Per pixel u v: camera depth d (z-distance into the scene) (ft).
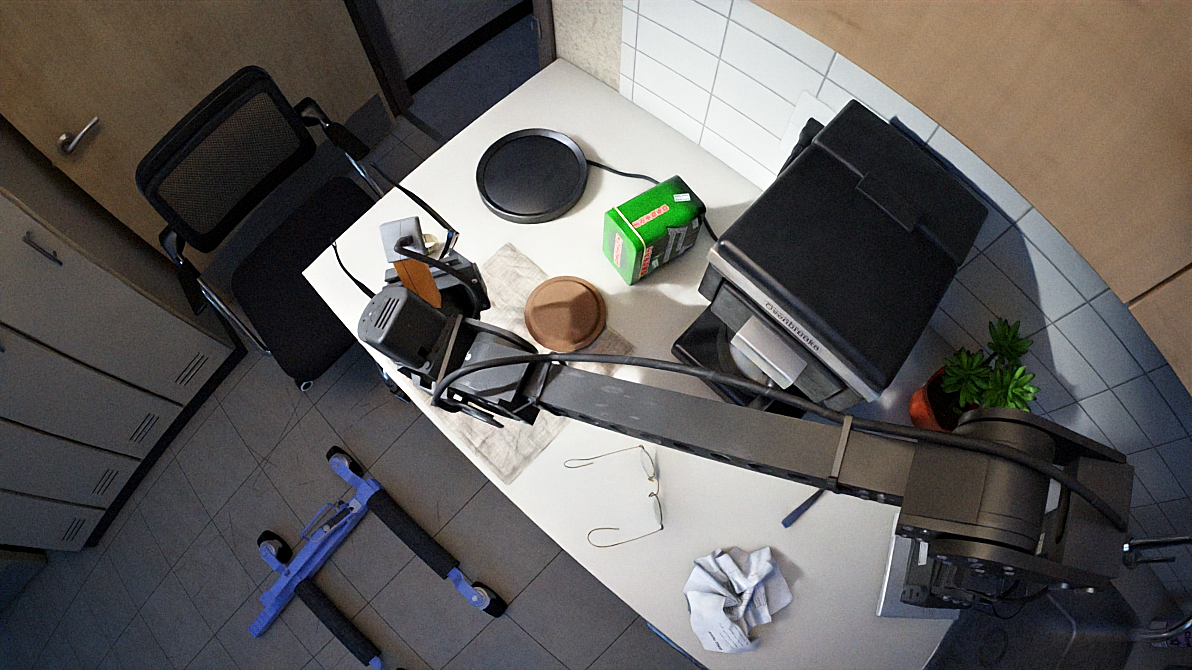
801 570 2.101
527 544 4.940
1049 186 0.648
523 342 1.502
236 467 5.172
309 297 4.070
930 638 1.926
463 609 4.696
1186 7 0.271
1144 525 1.790
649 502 2.236
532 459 2.308
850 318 1.400
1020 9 0.493
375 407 5.442
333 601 4.678
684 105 2.725
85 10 2.405
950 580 1.553
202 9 3.427
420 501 5.089
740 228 1.503
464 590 4.347
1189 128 0.365
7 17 1.779
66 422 3.498
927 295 1.422
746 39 2.076
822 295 1.426
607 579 2.118
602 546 2.098
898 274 1.448
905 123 1.792
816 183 1.562
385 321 1.439
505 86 7.033
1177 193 0.436
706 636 1.964
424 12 6.109
